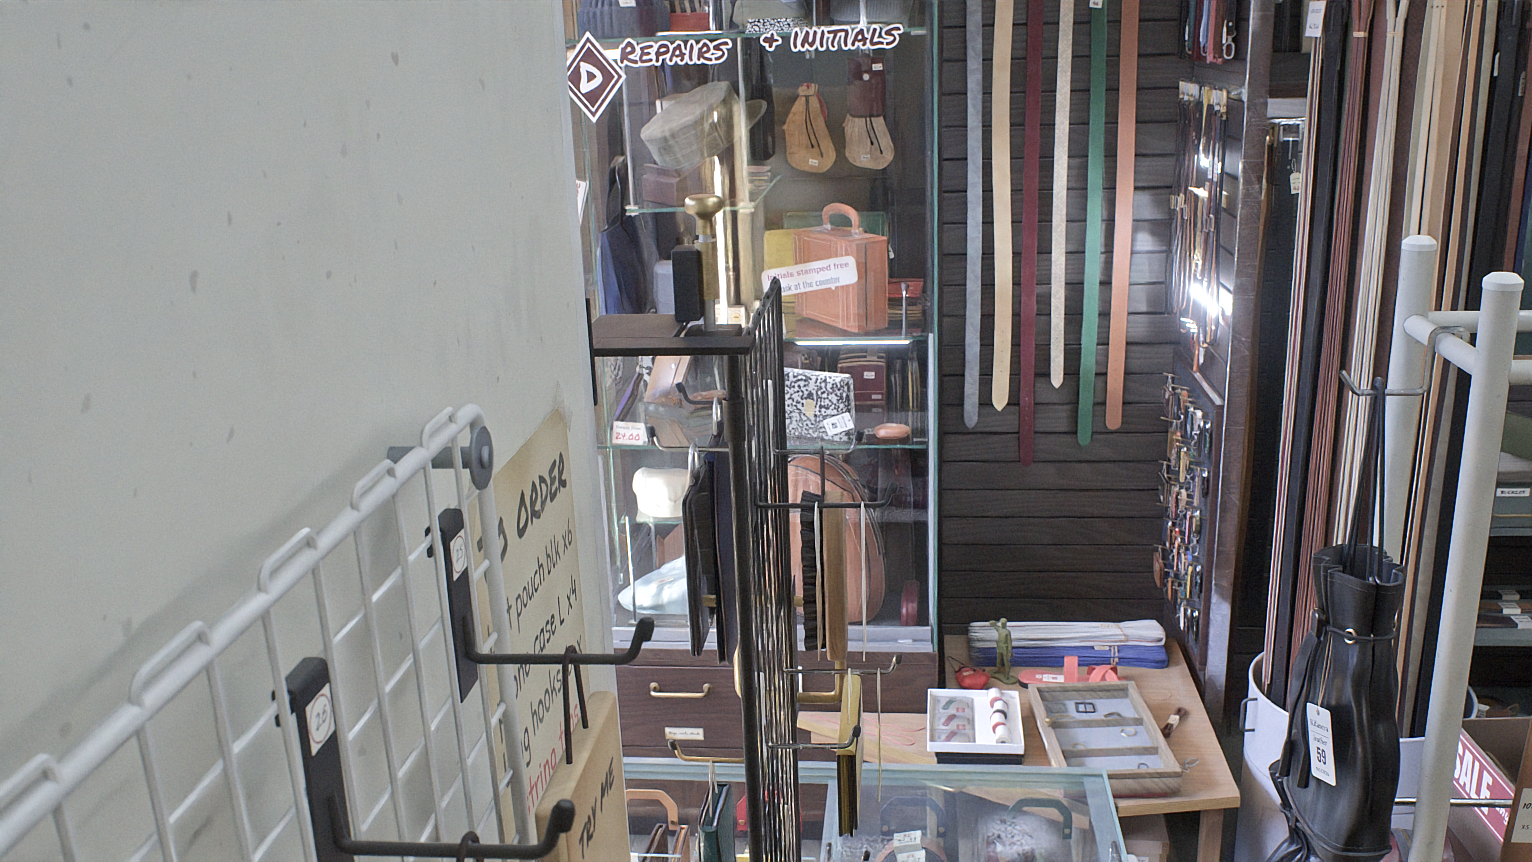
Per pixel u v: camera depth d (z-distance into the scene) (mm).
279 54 364
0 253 251
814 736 2841
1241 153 2561
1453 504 2310
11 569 254
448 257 497
